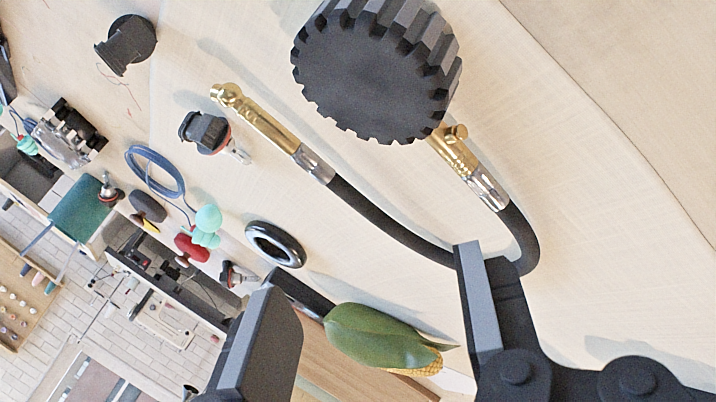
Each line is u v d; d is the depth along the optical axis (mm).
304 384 651
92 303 2958
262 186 386
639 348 282
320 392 658
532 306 316
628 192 185
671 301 225
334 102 199
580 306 281
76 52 348
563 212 220
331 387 643
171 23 255
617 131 163
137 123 410
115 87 368
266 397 106
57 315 3033
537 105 176
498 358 74
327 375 644
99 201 630
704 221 172
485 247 287
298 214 396
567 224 226
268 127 255
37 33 353
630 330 271
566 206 215
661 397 56
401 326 463
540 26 147
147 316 2876
